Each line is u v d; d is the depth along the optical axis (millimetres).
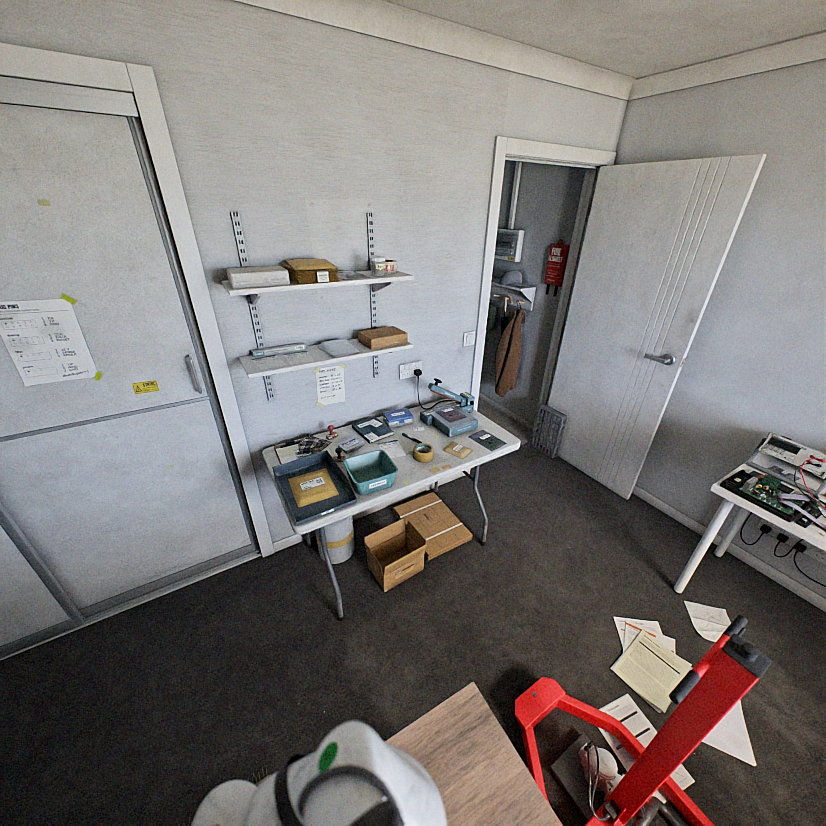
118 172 1230
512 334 3176
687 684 775
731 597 1981
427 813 389
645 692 1572
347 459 1633
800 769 1373
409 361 2116
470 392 2484
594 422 2693
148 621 1812
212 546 2030
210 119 1247
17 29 978
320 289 1680
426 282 1953
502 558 2175
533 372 3249
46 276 1246
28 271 1220
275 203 1448
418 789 398
